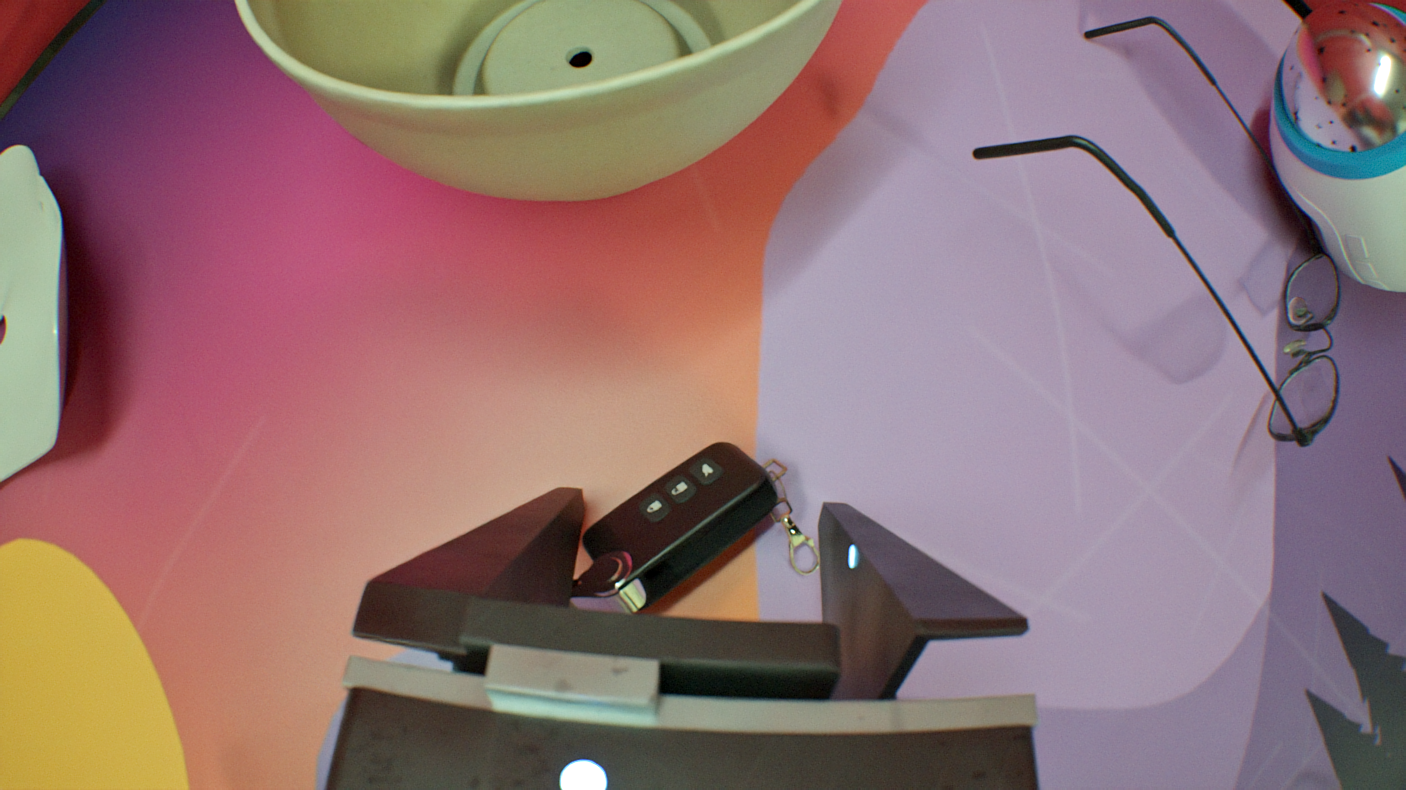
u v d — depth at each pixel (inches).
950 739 3.62
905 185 9.50
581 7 9.31
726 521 7.59
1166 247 9.49
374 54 8.05
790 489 8.52
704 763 3.55
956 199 9.48
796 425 8.70
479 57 9.63
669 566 7.55
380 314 8.87
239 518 8.19
